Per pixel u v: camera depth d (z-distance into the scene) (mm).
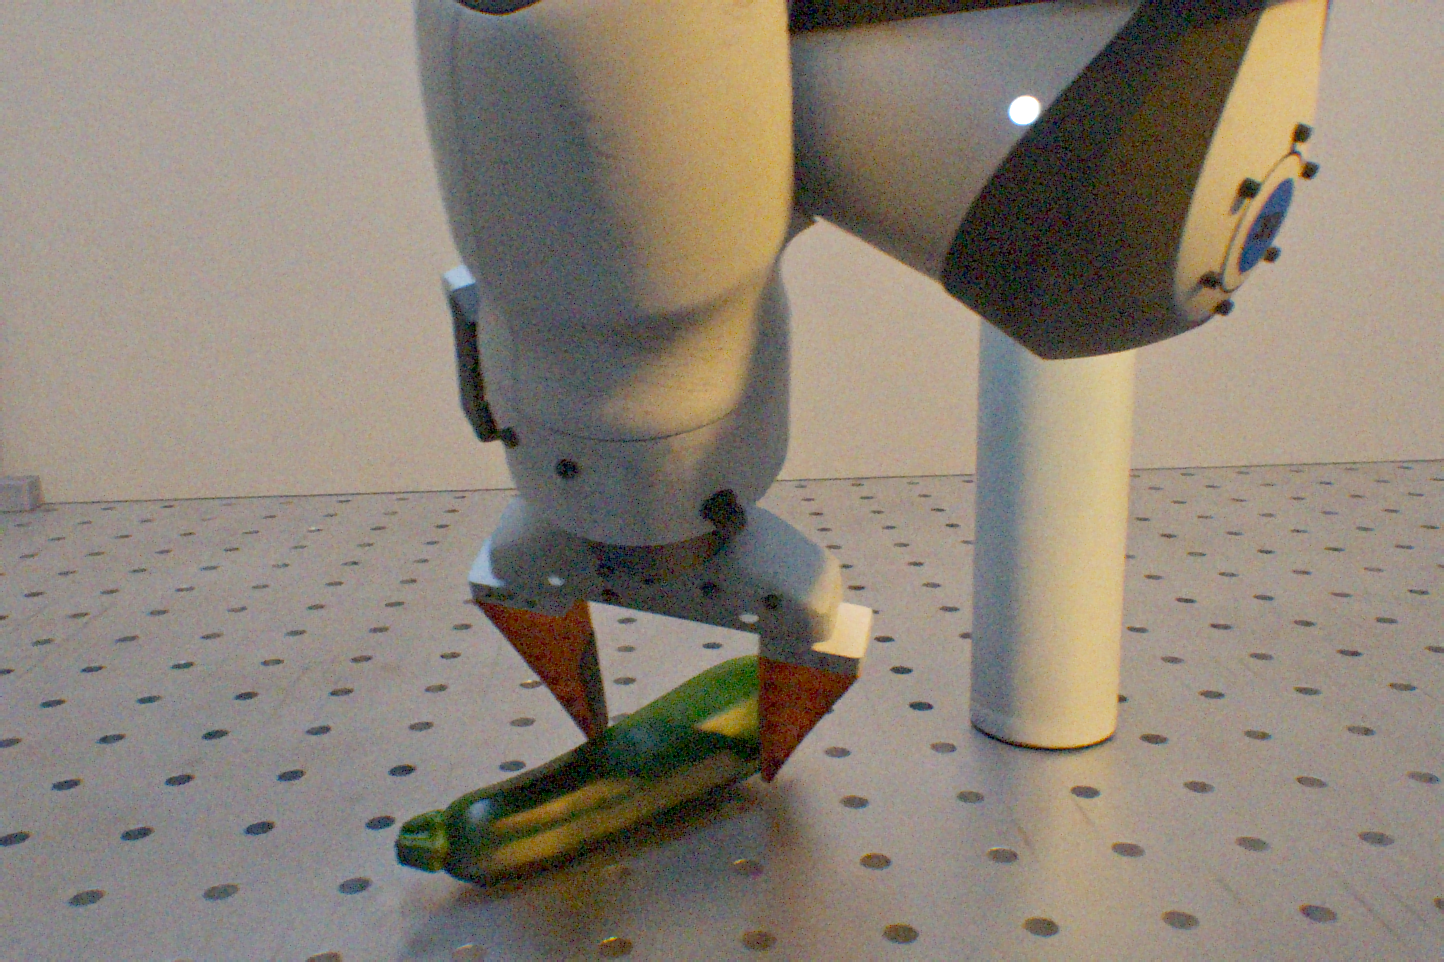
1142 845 505
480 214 288
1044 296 291
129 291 1089
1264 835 511
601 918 461
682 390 323
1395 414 1175
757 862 499
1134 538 945
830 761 585
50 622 803
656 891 479
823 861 498
